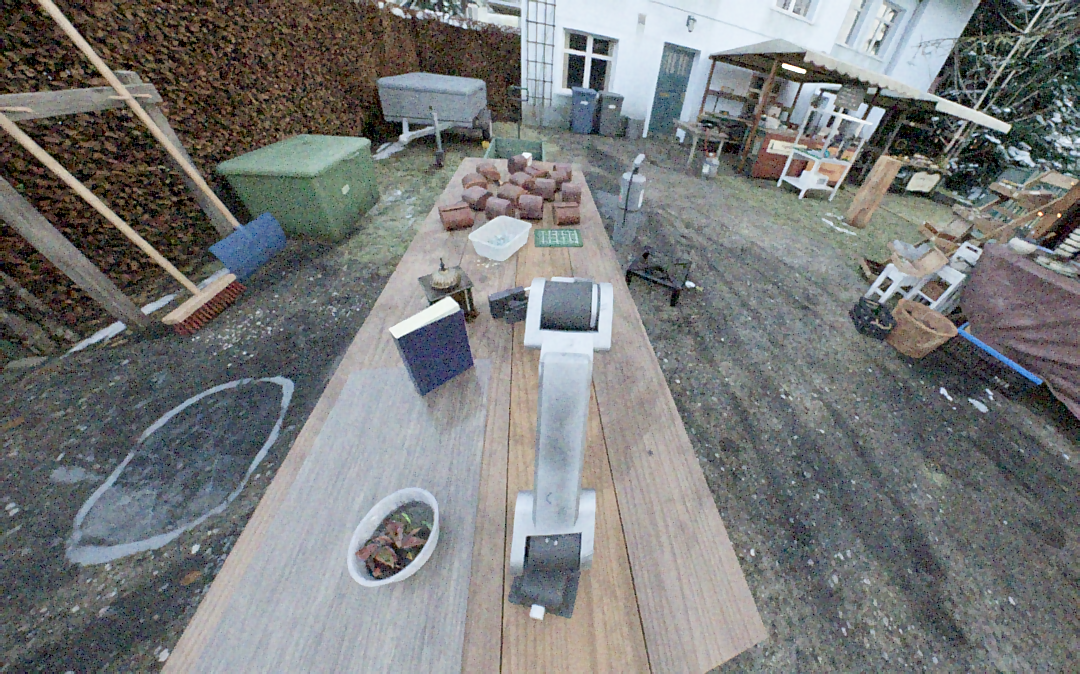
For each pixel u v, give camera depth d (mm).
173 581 699
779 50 4365
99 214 1287
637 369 696
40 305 1039
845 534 1061
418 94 3335
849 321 2236
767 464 1248
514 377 623
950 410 1644
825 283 2663
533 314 303
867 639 831
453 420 524
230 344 1255
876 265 2959
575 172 1782
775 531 1042
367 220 2275
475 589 356
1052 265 1686
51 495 771
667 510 467
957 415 1620
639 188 2367
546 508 301
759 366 1718
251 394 1107
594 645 334
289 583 327
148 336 1207
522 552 296
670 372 1588
